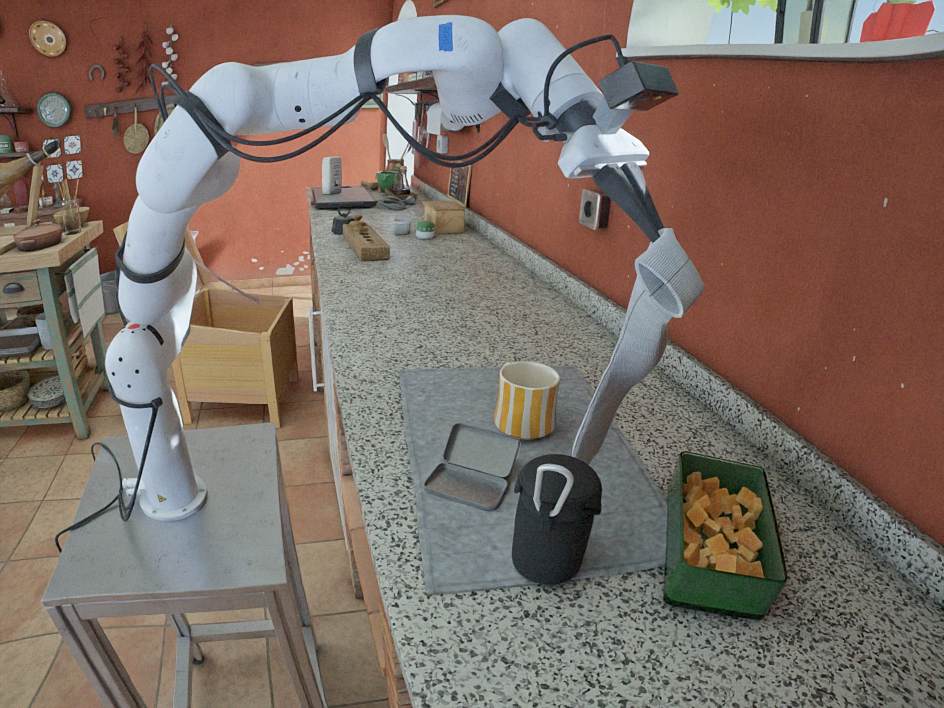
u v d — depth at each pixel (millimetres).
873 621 462
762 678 414
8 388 2079
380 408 845
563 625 489
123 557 679
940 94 460
